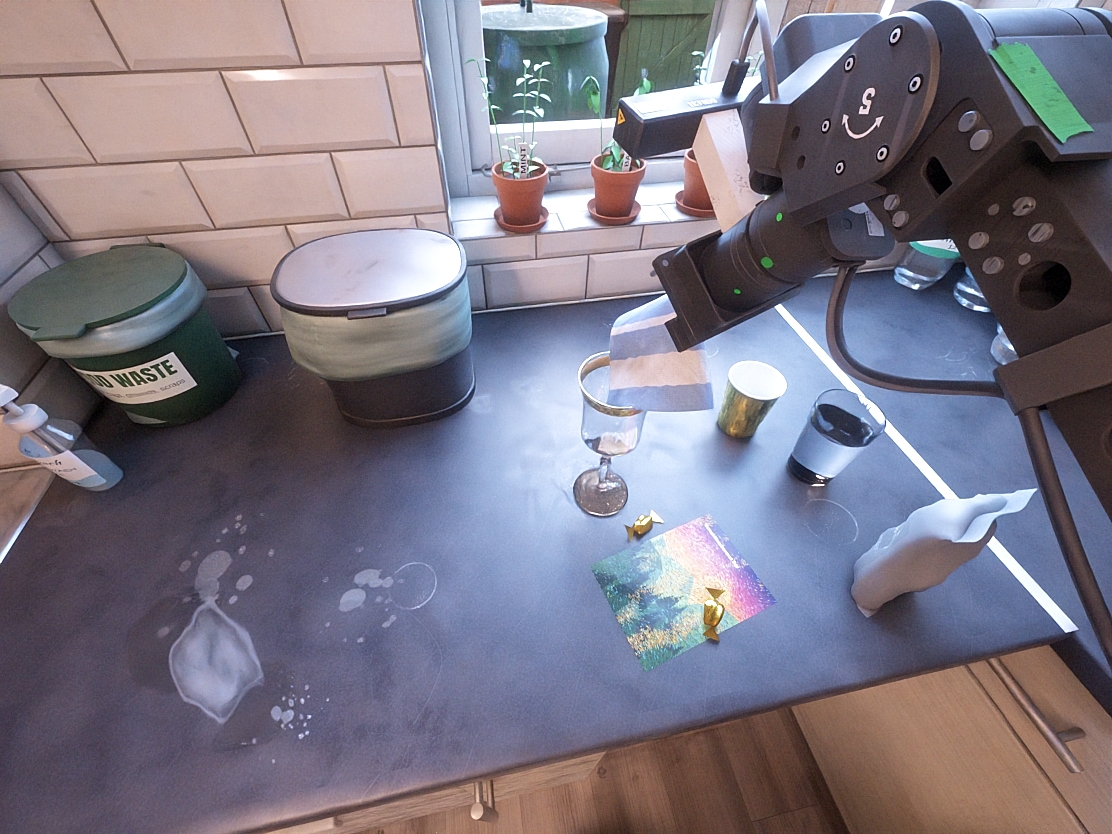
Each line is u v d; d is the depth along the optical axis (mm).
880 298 948
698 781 1131
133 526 590
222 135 623
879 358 821
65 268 615
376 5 559
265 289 792
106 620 513
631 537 577
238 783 418
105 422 709
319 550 570
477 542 578
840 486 637
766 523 598
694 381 418
